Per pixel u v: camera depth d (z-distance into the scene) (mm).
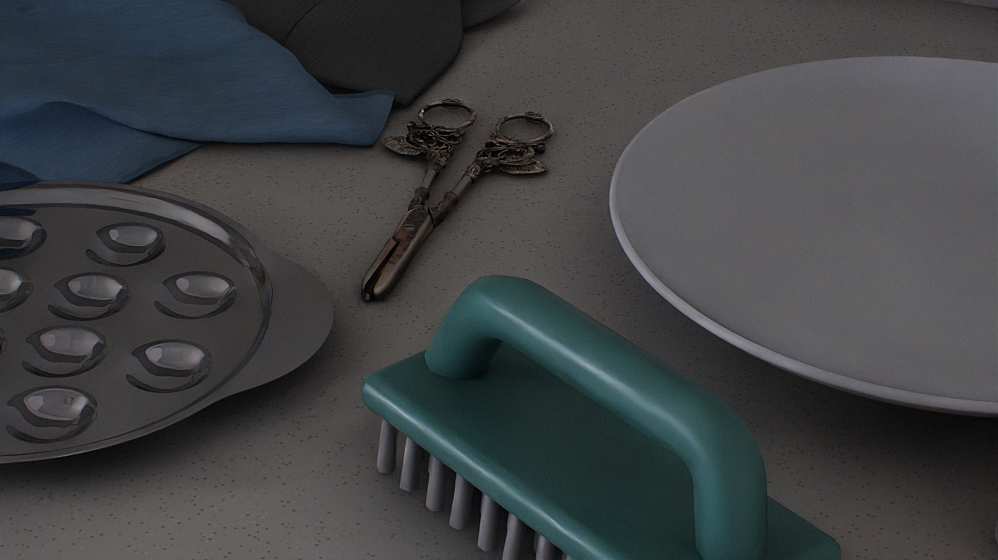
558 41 1077
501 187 950
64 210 910
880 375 806
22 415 791
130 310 844
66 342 832
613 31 1088
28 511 749
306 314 833
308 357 808
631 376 675
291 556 731
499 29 1088
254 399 809
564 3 1116
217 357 818
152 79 988
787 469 777
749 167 940
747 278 868
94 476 767
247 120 972
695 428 656
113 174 948
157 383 815
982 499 764
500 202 939
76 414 793
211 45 1036
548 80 1040
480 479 713
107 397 794
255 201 936
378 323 855
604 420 732
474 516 751
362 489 763
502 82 1037
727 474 653
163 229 898
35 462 773
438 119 1004
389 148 970
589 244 910
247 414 801
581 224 924
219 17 1048
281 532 742
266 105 980
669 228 884
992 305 858
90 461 774
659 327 856
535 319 703
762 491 661
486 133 993
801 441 792
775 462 781
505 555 724
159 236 896
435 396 743
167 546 734
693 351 842
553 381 752
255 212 928
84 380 803
